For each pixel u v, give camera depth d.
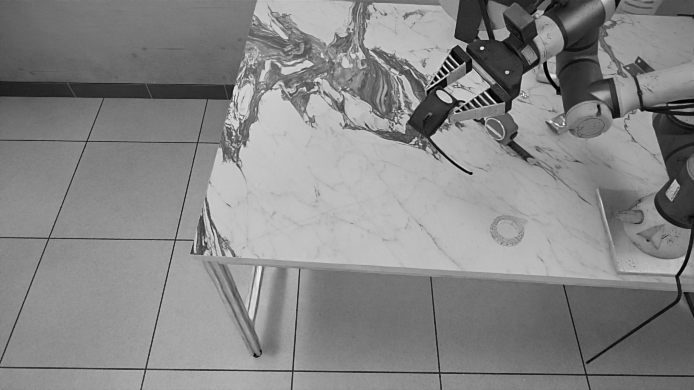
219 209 1.007
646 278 0.932
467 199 1.027
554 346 1.574
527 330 1.602
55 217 1.821
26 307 1.628
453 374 1.522
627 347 1.574
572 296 1.669
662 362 1.549
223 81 2.082
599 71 0.771
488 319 1.621
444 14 1.370
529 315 1.630
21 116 2.097
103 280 1.684
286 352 1.555
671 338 1.592
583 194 1.037
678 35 1.330
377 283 1.688
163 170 1.946
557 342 1.581
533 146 1.109
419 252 0.957
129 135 2.044
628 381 1.516
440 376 1.519
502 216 0.989
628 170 1.074
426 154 1.093
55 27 1.866
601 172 1.070
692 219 0.850
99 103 2.143
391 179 1.054
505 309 1.641
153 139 2.033
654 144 1.116
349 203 1.019
